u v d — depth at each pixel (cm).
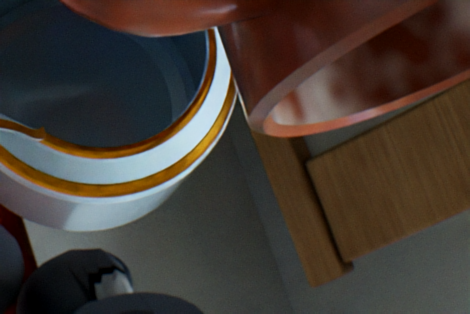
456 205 63.5
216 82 25.1
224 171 91.3
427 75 18.3
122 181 24.1
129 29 12.1
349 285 83.8
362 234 68.2
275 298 87.0
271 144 73.1
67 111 30.5
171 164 24.4
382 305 81.1
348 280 84.0
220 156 92.1
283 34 12.9
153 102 31.0
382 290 81.3
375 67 18.3
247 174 93.2
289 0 12.8
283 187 72.1
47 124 30.2
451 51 18.2
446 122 64.6
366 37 11.9
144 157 24.0
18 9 31.1
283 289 88.5
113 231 76.7
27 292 12.7
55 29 31.6
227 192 90.0
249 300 84.2
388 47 18.5
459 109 64.0
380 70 18.3
